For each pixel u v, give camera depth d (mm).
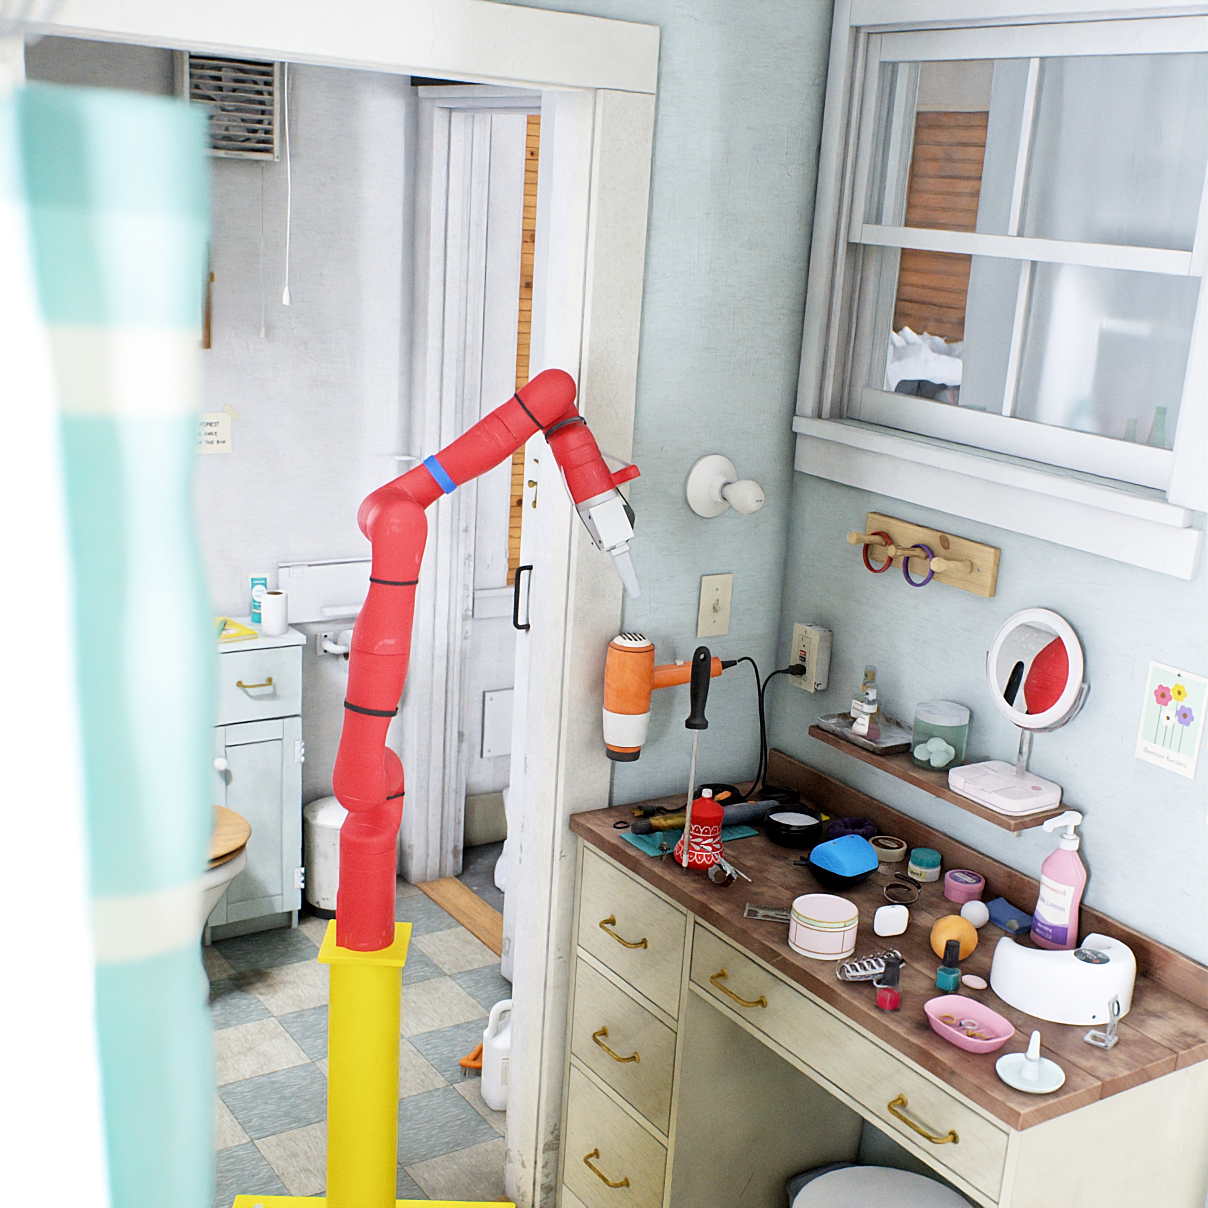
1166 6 2148
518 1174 3095
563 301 2615
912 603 2704
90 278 659
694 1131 2709
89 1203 746
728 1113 2745
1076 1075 2079
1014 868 2577
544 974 2921
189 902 772
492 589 4557
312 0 2176
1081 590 2400
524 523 3657
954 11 2458
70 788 688
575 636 2724
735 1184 2807
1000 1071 2052
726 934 2465
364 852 2535
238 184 3772
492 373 4373
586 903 2846
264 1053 3590
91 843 731
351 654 2447
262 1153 3227
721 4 2563
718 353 2752
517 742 3799
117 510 695
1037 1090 2019
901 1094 2194
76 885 700
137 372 677
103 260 659
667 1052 2678
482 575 4535
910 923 2487
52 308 660
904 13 2546
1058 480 2376
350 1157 2683
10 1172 736
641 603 2809
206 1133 814
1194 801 2273
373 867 2546
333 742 4334
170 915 764
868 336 2800
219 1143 3250
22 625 668
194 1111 800
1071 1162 2097
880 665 2788
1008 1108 2001
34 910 702
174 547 712
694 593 2871
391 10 2241
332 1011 2628
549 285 2655
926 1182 2516
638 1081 2766
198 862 766
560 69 2413
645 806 2830
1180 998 2308
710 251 2684
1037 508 2433
